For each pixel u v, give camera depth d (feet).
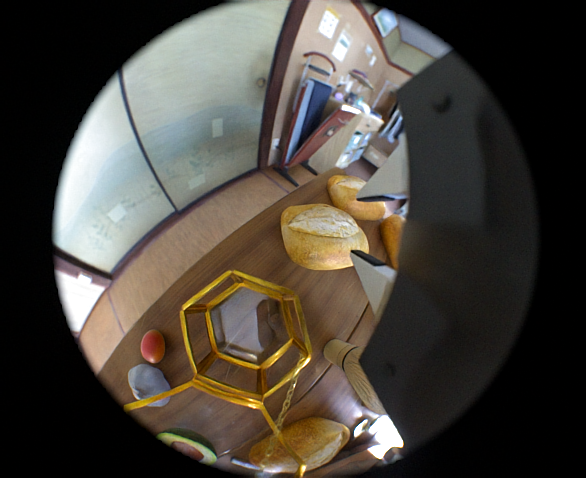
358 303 0.520
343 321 0.469
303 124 2.797
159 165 1.479
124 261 1.643
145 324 0.246
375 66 2.452
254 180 3.750
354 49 1.464
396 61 2.044
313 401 0.283
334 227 0.471
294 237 0.455
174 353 0.247
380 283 0.211
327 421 0.206
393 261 0.648
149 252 2.032
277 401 0.263
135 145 0.889
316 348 0.399
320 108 2.594
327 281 0.533
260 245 0.528
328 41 1.098
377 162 6.093
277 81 1.767
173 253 2.252
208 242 2.615
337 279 0.548
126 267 1.622
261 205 3.406
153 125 0.910
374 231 0.748
